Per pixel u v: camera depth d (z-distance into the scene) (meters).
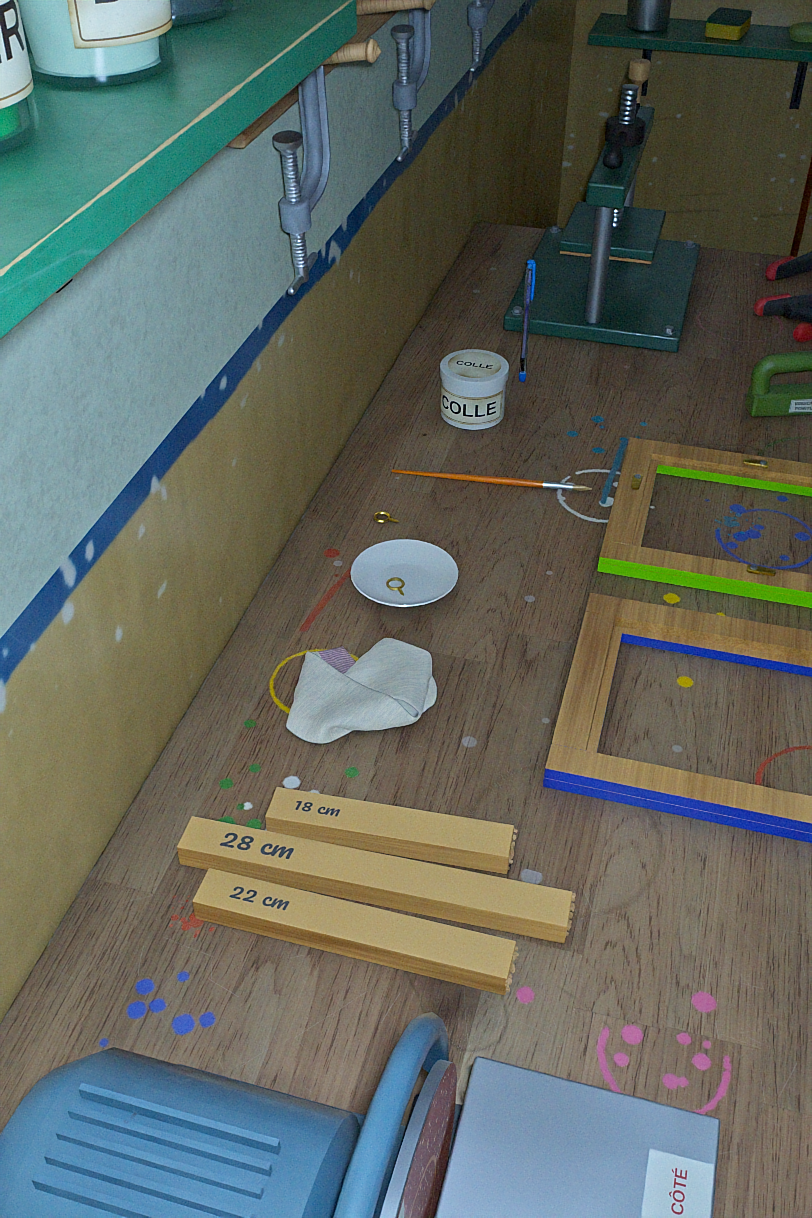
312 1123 0.511
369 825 0.860
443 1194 0.547
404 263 1.411
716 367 1.427
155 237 0.783
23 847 0.755
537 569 1.123
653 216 1.551
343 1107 0.717
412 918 0.798
